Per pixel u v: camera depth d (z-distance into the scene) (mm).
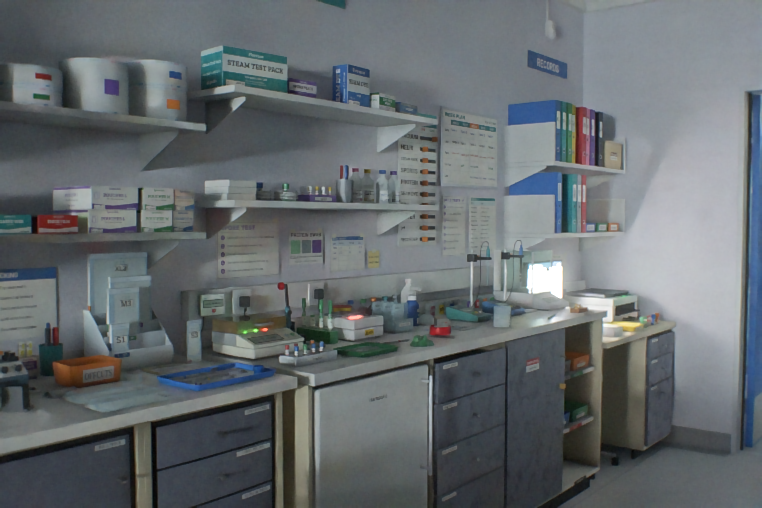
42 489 1656
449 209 3799
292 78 2695
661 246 4645
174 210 2340
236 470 2078
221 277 2725
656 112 4637
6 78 1950
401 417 2553
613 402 4388
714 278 4453
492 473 2997
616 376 4372
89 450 1742
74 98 2109
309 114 2954
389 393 2500
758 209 4439
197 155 2634
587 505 3622
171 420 1927
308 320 3050
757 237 4448
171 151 2552
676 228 4584
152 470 1887
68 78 2113
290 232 2977
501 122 4163
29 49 2169
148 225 2245
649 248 4692
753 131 4441
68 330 2289
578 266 4946
